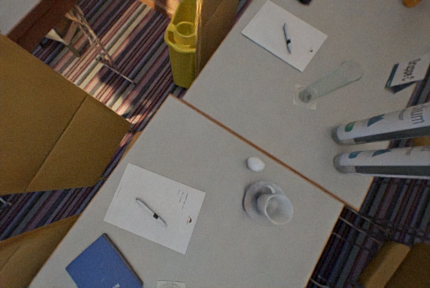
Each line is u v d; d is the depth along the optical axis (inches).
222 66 15.76
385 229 39.41
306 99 15.09
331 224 13.29
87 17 51.06
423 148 8.97
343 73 15.65
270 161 14.17
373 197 41.72
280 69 15.72
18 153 11.16
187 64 34.82
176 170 14.03
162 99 46.32
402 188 42.12
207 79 15.52
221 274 12.65
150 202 13.38
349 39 16.30
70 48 45.43
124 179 13.70
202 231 13.18
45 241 14.79
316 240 13.08
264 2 17.06
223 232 13.17
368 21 16.67
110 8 51.65
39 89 10.60
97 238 13.08
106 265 12.32
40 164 13.07
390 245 23.54
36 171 13.05
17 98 9.73
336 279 38.47
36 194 41.75
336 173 14.00
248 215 12.65
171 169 14.04
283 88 15.37
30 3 17.01
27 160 11.95
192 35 28.45
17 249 12.22
